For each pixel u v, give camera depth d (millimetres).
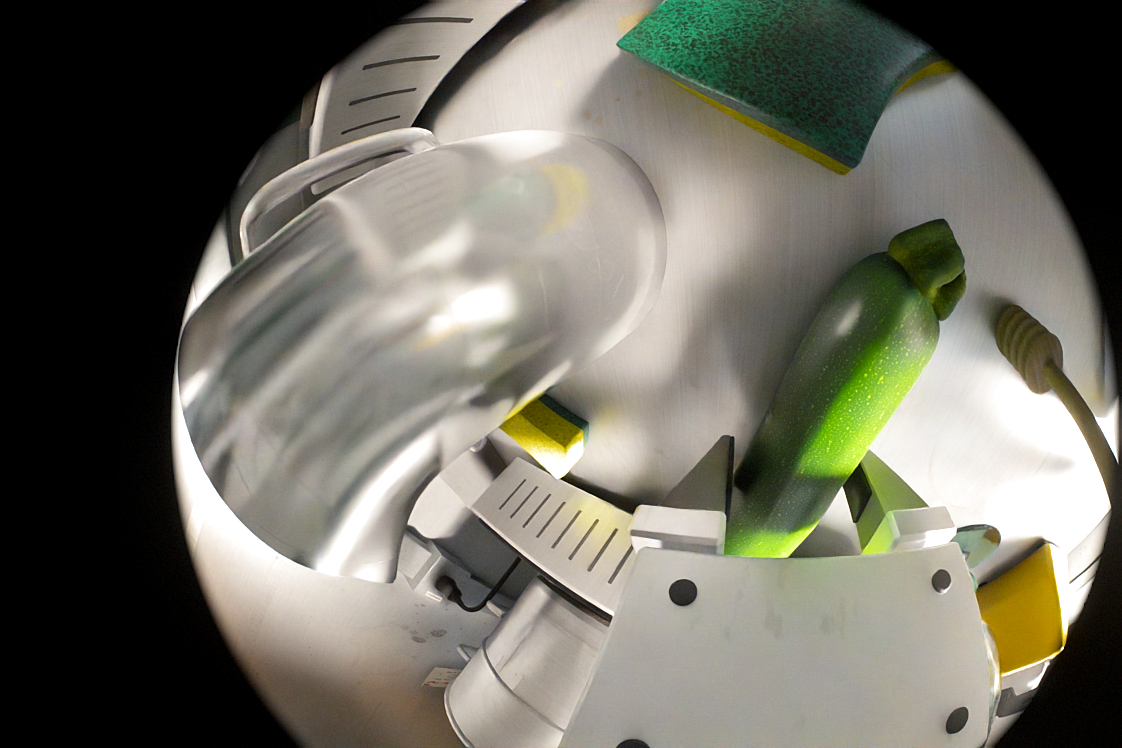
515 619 208
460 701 126
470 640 400
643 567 58
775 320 86
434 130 67
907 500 59
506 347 51
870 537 65
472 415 53
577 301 61
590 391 169
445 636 341
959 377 53
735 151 52
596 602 172
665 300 104
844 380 54
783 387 75
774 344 93
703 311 99
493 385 53
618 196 57
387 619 232
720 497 82
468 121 62
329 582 151
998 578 56
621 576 185
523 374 61
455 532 369
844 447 63
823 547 154
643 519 76
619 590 177
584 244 54
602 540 210
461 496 351
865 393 52
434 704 271
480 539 420
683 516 74
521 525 228
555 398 196
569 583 184
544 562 199
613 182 55
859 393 52
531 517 233
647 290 87
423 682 264
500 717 115
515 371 57
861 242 53
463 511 381
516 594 527
